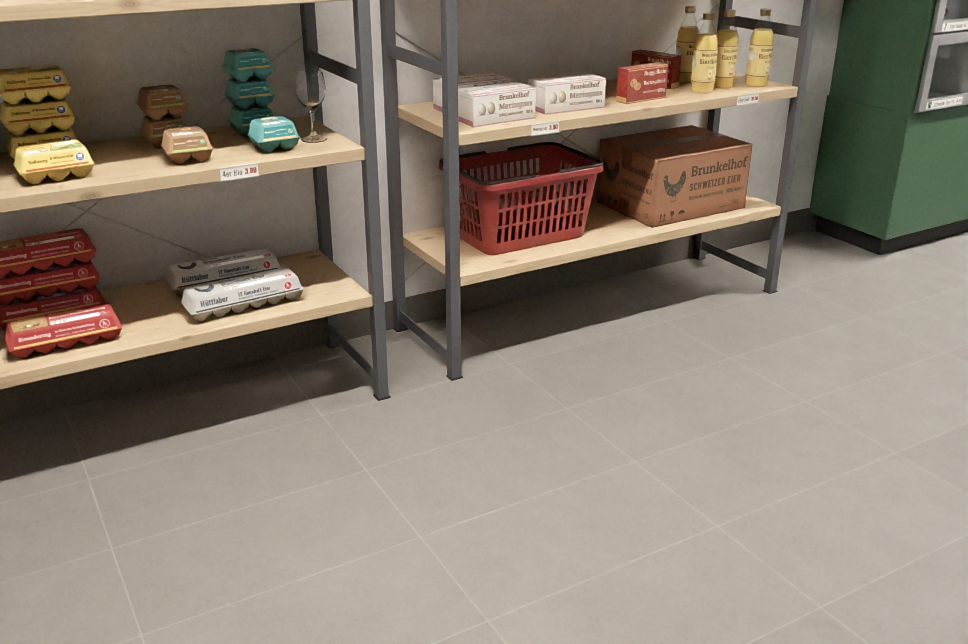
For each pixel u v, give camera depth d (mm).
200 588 1941
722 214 3106
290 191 2703
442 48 2360
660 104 2777
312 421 2535
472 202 2929
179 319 2365
